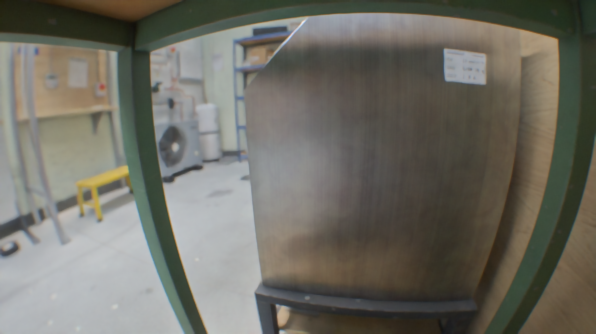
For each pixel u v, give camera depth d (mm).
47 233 1092
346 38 342
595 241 155
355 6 188
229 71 3287
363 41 337
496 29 268
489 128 317
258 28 2754
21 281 609
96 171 1836
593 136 133
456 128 334
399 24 314
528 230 317
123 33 230
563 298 190
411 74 332
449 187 362
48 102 1247
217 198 1902
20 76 947
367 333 539
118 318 624
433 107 336
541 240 190
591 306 132
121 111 276
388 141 371
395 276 433
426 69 323
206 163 3266
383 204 401
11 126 953
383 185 392
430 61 318
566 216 163
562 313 181
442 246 391
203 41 3253
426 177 369
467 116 324
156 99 2519
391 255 423
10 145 959
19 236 965
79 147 1628
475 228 365
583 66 120
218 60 3278
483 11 149
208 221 1484
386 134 368
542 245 187
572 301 170
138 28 240
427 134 350
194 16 218
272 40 2953
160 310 711
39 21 118
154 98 2485
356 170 397
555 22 123
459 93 318
